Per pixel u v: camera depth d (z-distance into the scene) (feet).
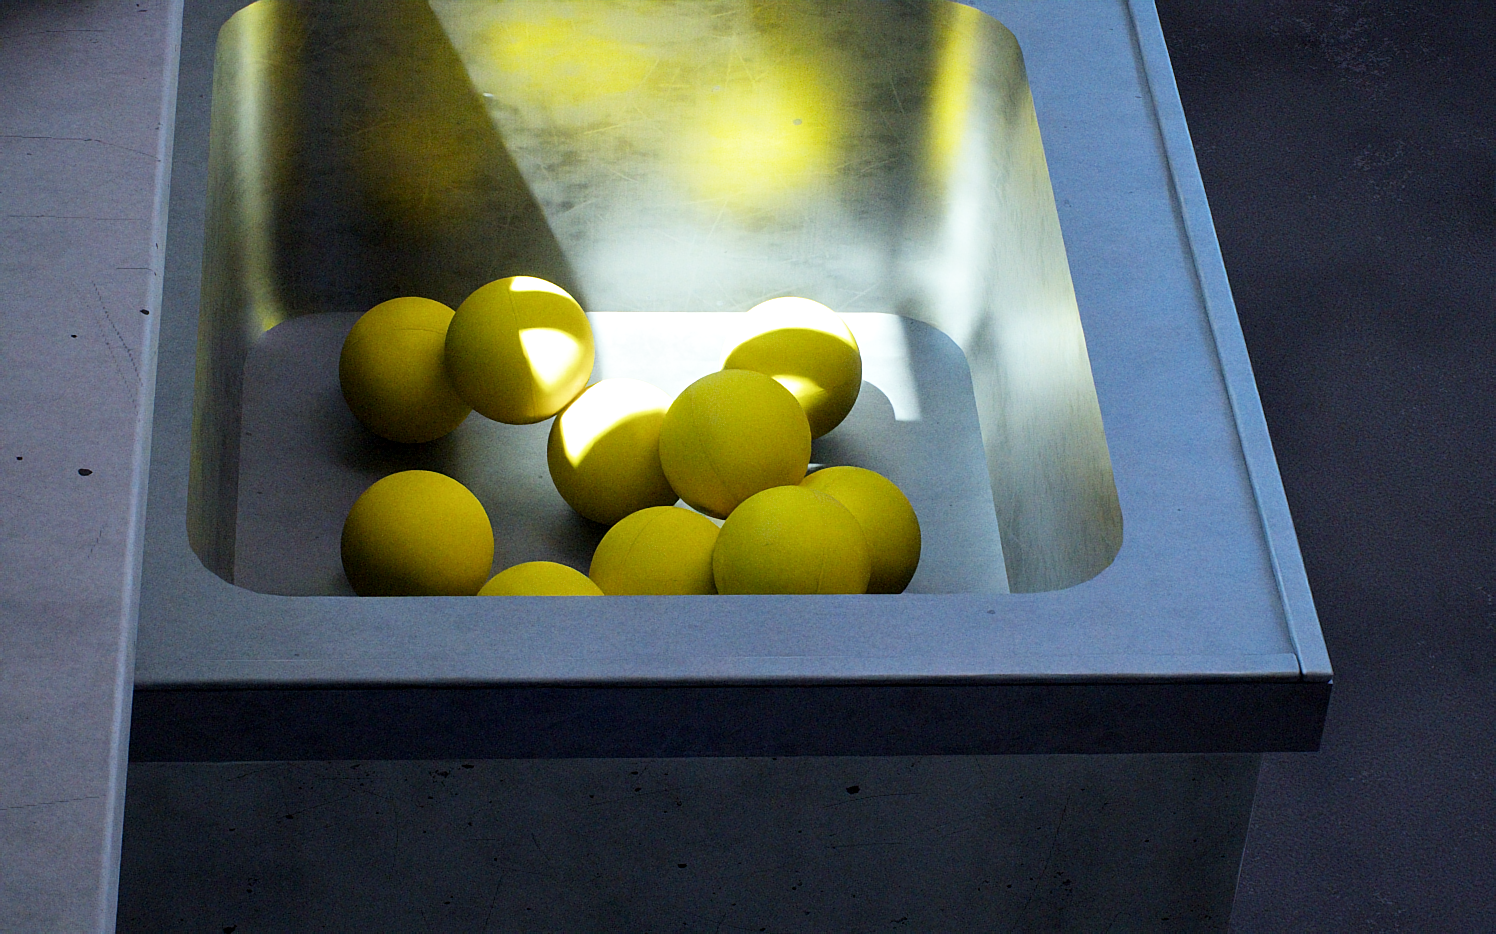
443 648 4.568
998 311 5.799
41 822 2.334
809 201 5.905
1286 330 9.838
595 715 4.558
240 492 5.615
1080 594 4.707
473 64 5.701
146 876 4.678
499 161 5.816
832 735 4.607
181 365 4.939
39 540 2.527
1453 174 10.402
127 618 2.480
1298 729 4.657
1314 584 9.103
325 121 5.747
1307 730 4.659
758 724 4.587
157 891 4.696
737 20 5.685
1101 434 4.967
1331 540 9.227
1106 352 5.071
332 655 4.548
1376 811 8.539
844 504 5.398
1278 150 10.439
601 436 5.513
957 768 4.658
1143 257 5.233
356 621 4.595
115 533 2.536
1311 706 4.633
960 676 4.562
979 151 5.805
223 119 5.611
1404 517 9.307
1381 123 10.565
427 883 4.720
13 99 2.899
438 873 4.710
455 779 4.609
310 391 5.838
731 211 5.906
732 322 5.993
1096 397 5.003
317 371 5.874
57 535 2.531
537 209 5.877
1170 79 5.532
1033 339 5.487
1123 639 4.650
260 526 5.578
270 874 4.691
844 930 4.827
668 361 5.943
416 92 5.726
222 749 4.550
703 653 4.588
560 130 5.788
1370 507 9.328
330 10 5.624
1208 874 4.809
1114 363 5.054
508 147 5.801
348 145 5.778
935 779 4.667
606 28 5.678
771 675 4.543
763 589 5.201
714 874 4.746
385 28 5.650
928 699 4.580
